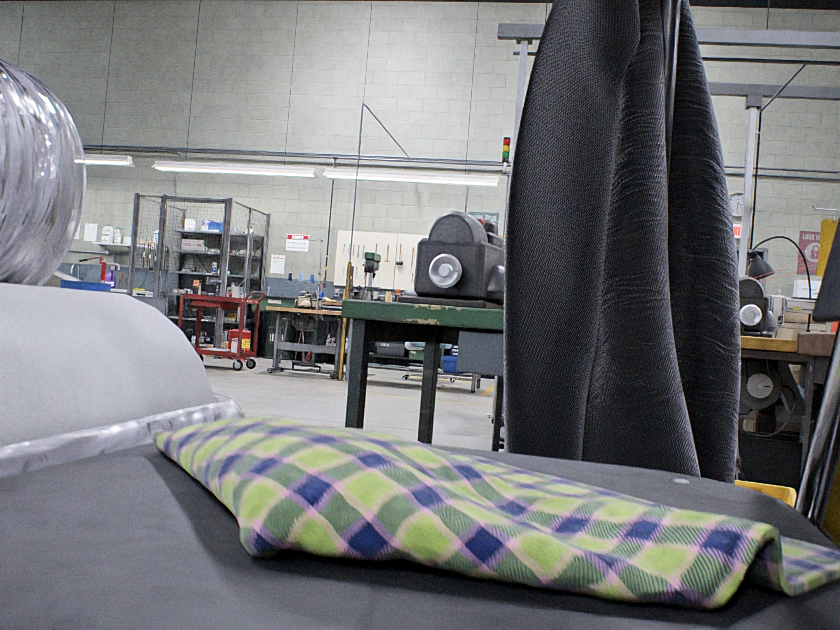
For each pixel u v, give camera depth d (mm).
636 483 465
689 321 924
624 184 893
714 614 248
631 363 860
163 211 10975
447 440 4942
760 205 11115
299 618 220
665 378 856
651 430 849
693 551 252
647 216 882
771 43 6131
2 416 564
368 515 261
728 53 11222
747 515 400
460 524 259
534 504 314
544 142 834
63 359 665
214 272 12024
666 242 896
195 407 831
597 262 887
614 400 867
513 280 814
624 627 231
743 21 11195
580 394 874
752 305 2714
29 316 671
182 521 306
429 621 225
